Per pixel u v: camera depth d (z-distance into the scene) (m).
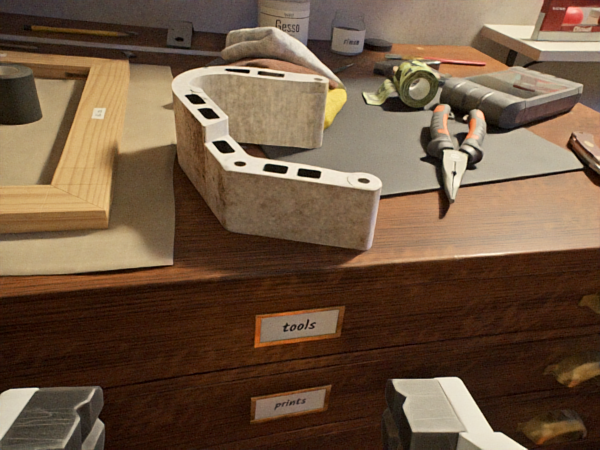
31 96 0.534
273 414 0.499
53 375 0.395
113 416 0.439
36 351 0.378
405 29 1.108
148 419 0.453
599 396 0.652
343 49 0.941
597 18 1.146
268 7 0.848
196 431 0.481
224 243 0.404
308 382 0.487
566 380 0.576
